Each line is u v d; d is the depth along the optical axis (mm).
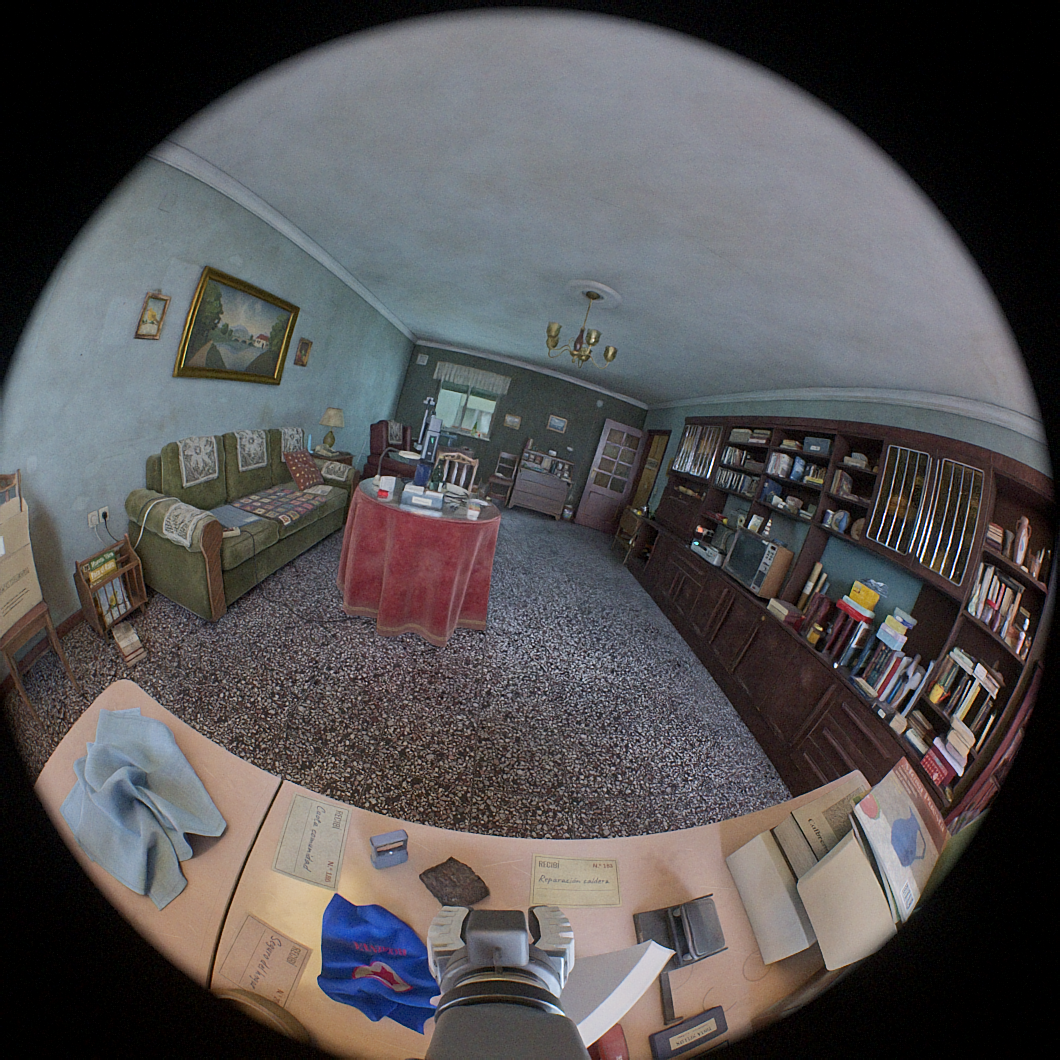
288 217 1173
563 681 1886
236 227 871
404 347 4954
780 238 709
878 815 116
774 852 244
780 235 690
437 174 953
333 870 224
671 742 1537
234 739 833
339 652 1549
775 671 1646
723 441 3015
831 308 923
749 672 1874
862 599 1234
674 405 4769
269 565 1767
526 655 2044
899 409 1083
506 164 853
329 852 245
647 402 5576
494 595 2691
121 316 467
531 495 5905
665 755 1437
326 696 1257
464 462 2968
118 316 445
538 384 5701
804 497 2086
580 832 966
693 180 641
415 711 1374
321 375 2931
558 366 5117
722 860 311
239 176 495
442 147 724
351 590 1748
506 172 919
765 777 1280
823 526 1649
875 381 1179
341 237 1633
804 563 1848
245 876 152
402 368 5260
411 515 1611
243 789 262
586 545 4988
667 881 287
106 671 603
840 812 240
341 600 1976
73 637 524
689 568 2984
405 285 2726
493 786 1111
